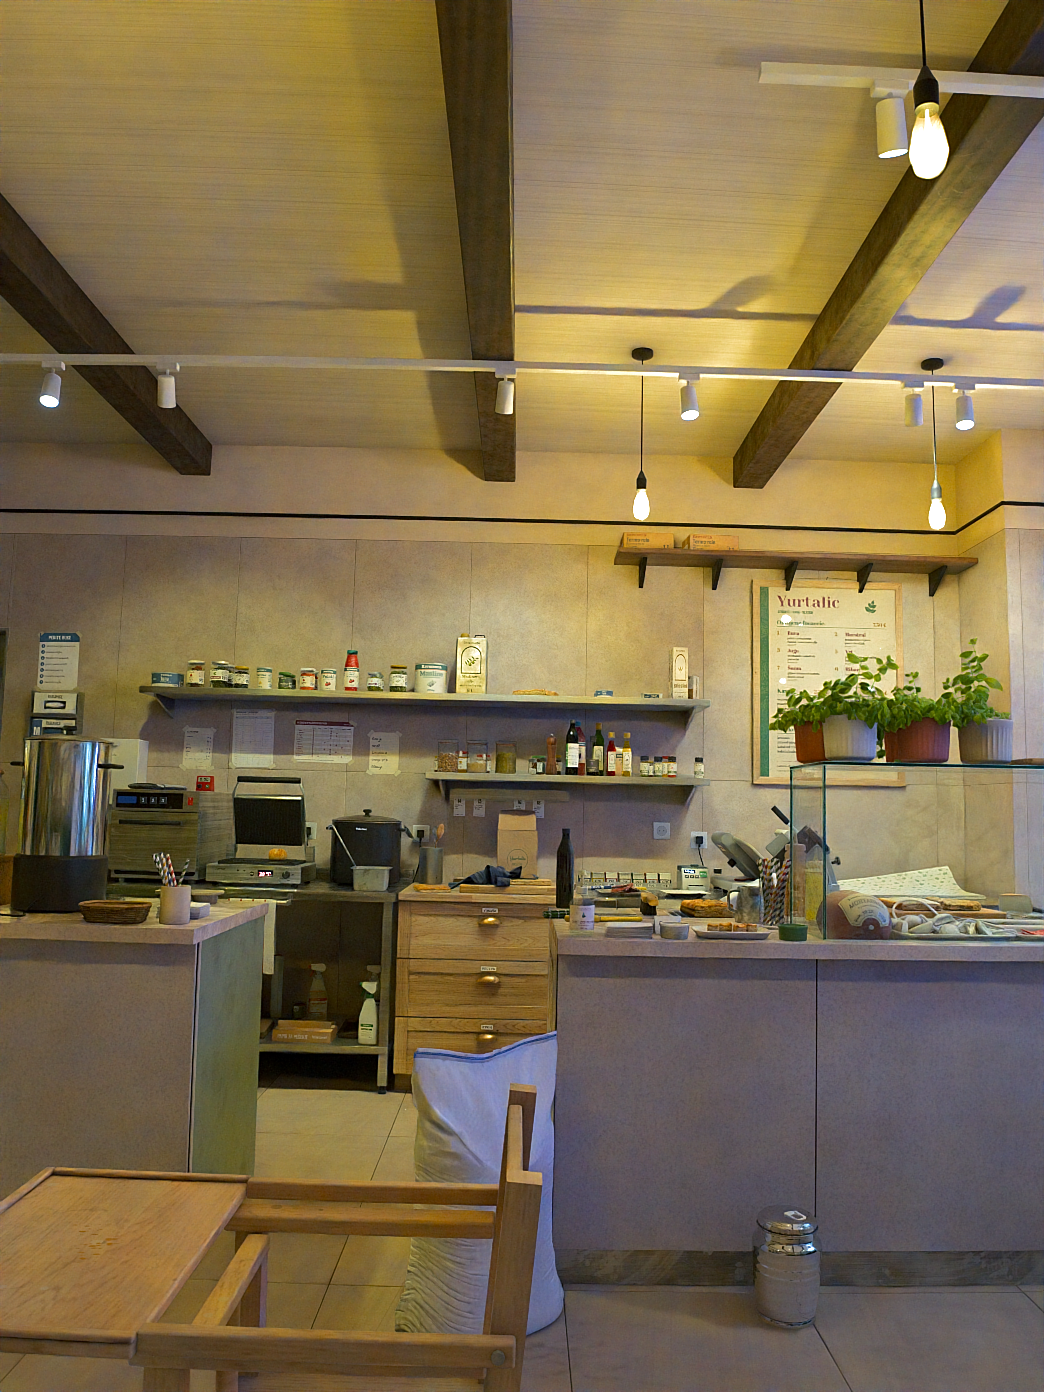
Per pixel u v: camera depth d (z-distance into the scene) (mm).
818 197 3031
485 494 5284
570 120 2717
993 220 3110
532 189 3036
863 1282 2598
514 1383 876
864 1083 2646
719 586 5241
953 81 2244
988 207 3043
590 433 5033
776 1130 2631
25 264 3244
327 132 2786
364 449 5306
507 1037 4350
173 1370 875
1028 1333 2350
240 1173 3128
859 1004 2668
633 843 5098
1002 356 4043
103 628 5196
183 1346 853
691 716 4985
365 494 5280
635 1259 2602
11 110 2692
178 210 3172
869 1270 2602
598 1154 2622
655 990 2668
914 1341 2318
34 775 2919
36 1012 2650
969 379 3849
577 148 2836
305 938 5038
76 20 2367
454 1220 1177
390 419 4908
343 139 2816
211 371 4387
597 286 3604
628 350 4107
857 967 2678
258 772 5123
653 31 2385
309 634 5201
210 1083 2805
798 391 4053
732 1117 2634
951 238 2929
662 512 5280
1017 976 2678
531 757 5141
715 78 2538
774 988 2670
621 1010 2662
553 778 4829
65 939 2622
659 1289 2575
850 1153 2626
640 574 5157
